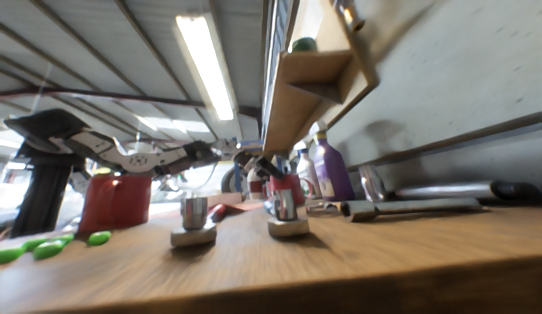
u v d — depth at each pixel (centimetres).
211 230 11.5
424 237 9.1
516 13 16.8
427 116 26.3
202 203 12.2
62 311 5.2
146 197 26.4
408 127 29.6
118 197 23.2
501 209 14.7
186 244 10.4
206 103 498.3
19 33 330.3
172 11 260.1
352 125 45.4
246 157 44.3
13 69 447.9
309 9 58.3
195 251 9.9
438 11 23.2
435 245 7.9
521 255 6.3
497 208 15.2
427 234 9.6
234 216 25.0
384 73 33.2
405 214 15.9
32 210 38.2
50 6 270.9
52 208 40.4
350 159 48.2
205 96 493.6
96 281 7.0
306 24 62.3
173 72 398.8
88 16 283.1
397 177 33.2
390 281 5.7
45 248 11.1
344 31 41.3
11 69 446.4
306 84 47.3
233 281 6.1
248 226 16.3
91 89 482.8
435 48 24.1
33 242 13.8
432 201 15.1
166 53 343.8
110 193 20.2
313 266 6.8
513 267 6.0
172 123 735.5
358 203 14.7
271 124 74.8
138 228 20.8
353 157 46.7
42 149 37.3
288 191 12.6
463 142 23.2
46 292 6.4
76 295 6.0
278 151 122.7
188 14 113.1
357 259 7.1
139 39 318.9
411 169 30.0
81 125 36.1
